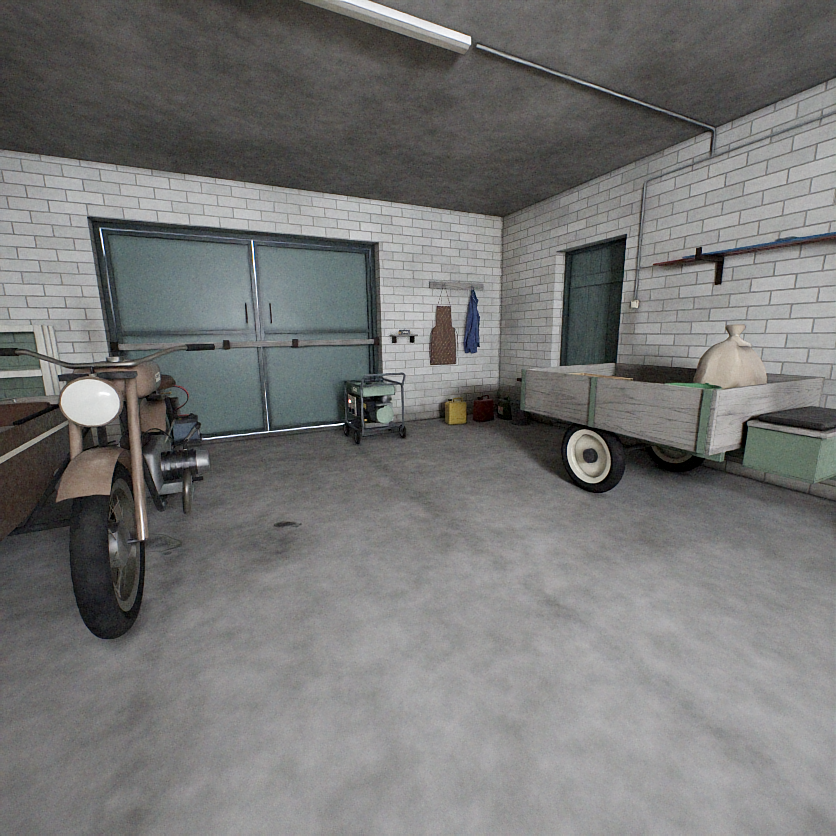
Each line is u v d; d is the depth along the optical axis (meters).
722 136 3.008
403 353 5.043
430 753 1.088
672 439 2.187
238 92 2.521
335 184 4.093
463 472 3.282
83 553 1.258
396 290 4.866
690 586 1.783
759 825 0.919
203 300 4.221
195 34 2.030
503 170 3.796
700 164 3.160
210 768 1.057
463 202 4.713
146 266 3.963
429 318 5.118
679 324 3.424
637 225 3.674
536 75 2.394
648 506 2.600
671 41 2.124
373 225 4.616
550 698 1.247
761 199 2.834
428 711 1.210
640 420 2.347
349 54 2.193
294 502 2.737
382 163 3.604
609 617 1.597
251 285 4.394
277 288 4.512
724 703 1.222
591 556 2.032
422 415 5.308
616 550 2.084
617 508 2.577
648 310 3.658
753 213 2.884
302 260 4.577
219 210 3.942
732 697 1.241
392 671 1.355
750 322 2.964
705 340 3.252
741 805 0.958
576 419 2.779
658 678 1.313
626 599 1.703
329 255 4.696
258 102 2.633
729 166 2.987
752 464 2.086
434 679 1.322
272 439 4.404
